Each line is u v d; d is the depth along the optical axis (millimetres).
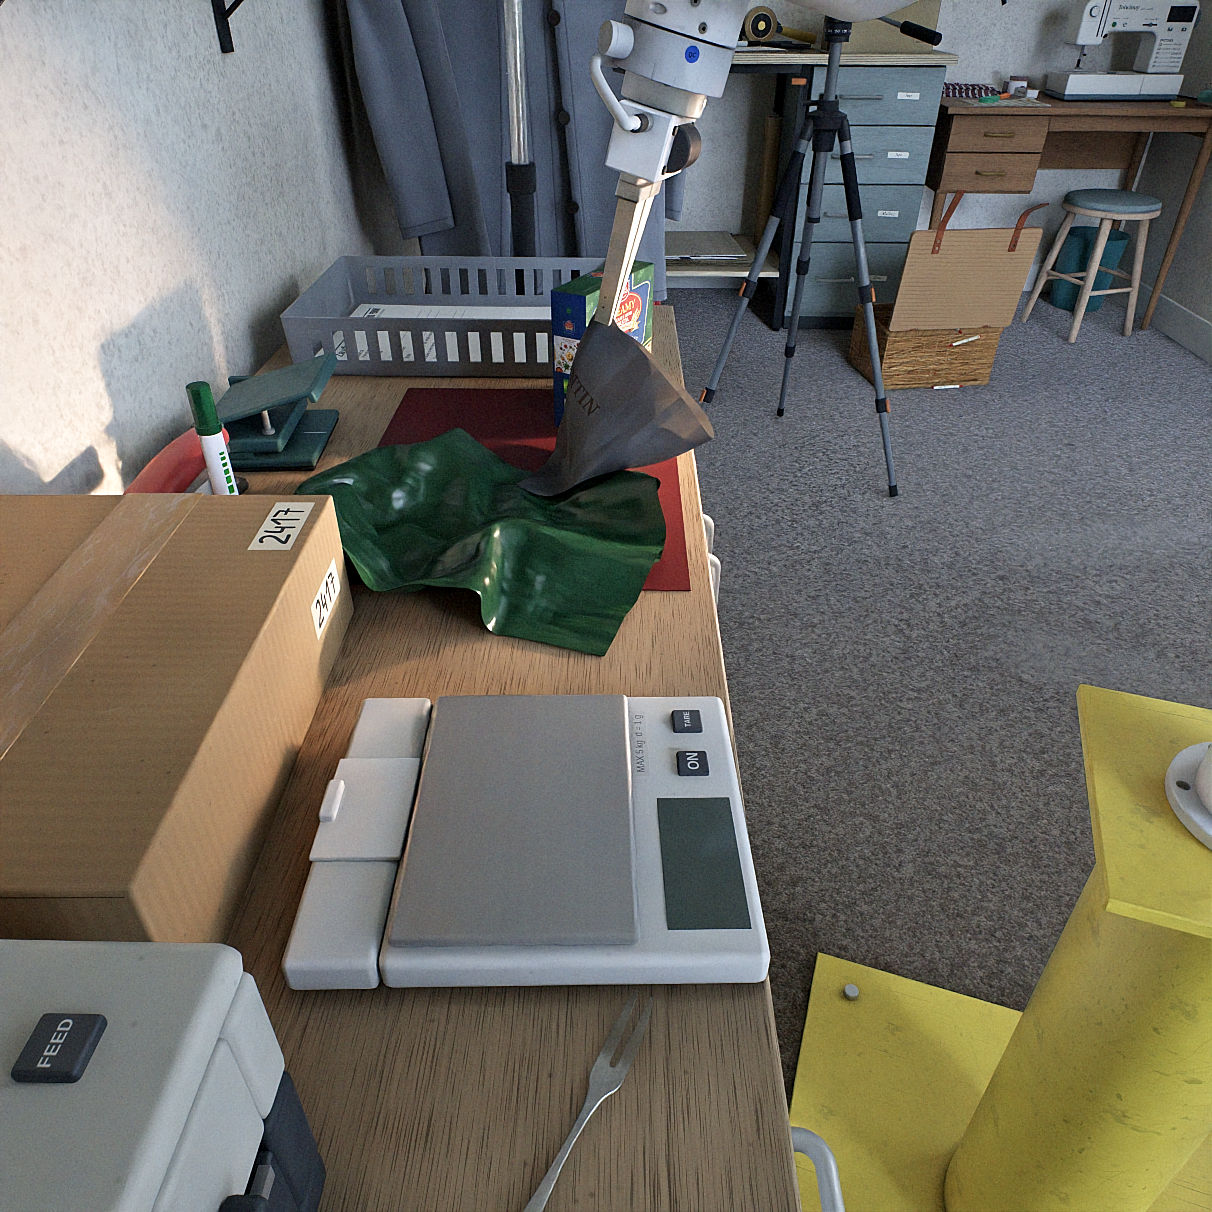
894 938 1254
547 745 465
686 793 448
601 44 565
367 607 620
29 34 634
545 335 1063
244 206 999
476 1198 320
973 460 2503
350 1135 338
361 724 488
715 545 2121
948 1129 1034
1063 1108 744
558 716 483
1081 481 2402
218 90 931
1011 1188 835
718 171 3629
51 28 658
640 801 443
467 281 1378
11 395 621
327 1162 330
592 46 1216
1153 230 3515
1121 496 2333
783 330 3419
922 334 2830
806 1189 982
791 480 2398
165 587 478
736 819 434
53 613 457
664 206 1330
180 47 850
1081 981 694
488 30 1230
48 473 662
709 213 3721
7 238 614
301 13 1166
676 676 560
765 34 3224
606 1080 354
